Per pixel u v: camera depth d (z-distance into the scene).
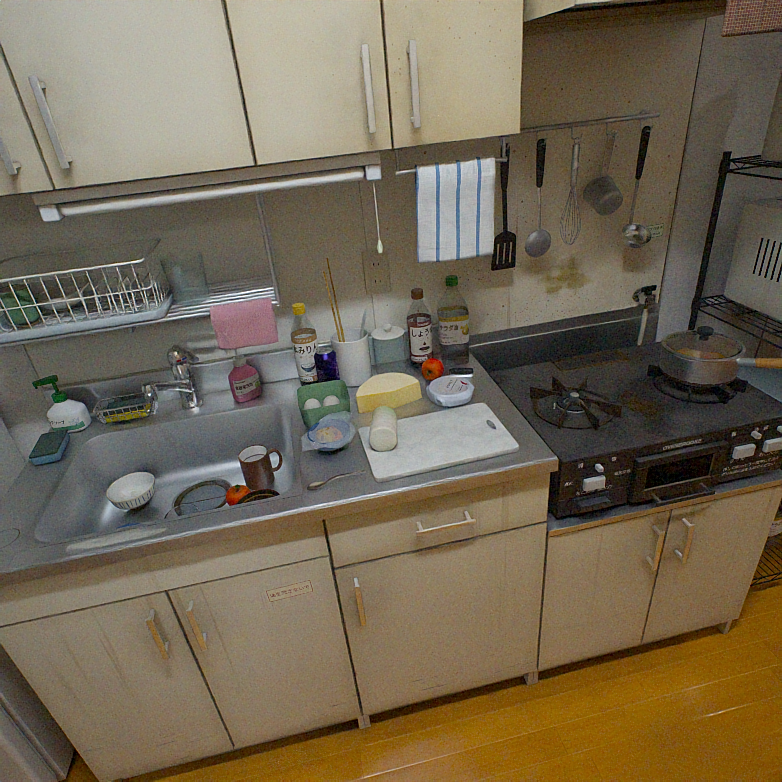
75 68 0.824
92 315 1.205
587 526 1.235
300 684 1.307
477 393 1.357
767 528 1.384
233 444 1.440
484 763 1.377
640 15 1.110
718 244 1.619
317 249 1.384
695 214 1.556
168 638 1.145
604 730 1.419
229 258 1.352
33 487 1.180
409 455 1.132
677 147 1.446
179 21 0.822
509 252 1.417
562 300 1.599
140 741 1.289
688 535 1.280
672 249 1.596
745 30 0.803
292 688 1.308
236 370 1.403
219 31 0.838
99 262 1.296
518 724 1.452
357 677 1.339
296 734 1.482
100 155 0.884
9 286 1.158
